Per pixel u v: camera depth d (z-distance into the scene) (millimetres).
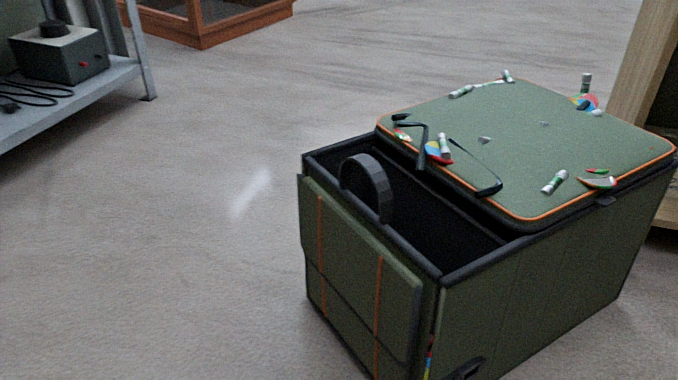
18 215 1128
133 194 1194
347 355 835
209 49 1962
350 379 800
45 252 1032
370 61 1878
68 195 1189
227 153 1345
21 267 998
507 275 634
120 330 875
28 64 1392
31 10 1493
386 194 615
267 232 1085
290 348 846
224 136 1418
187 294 942
